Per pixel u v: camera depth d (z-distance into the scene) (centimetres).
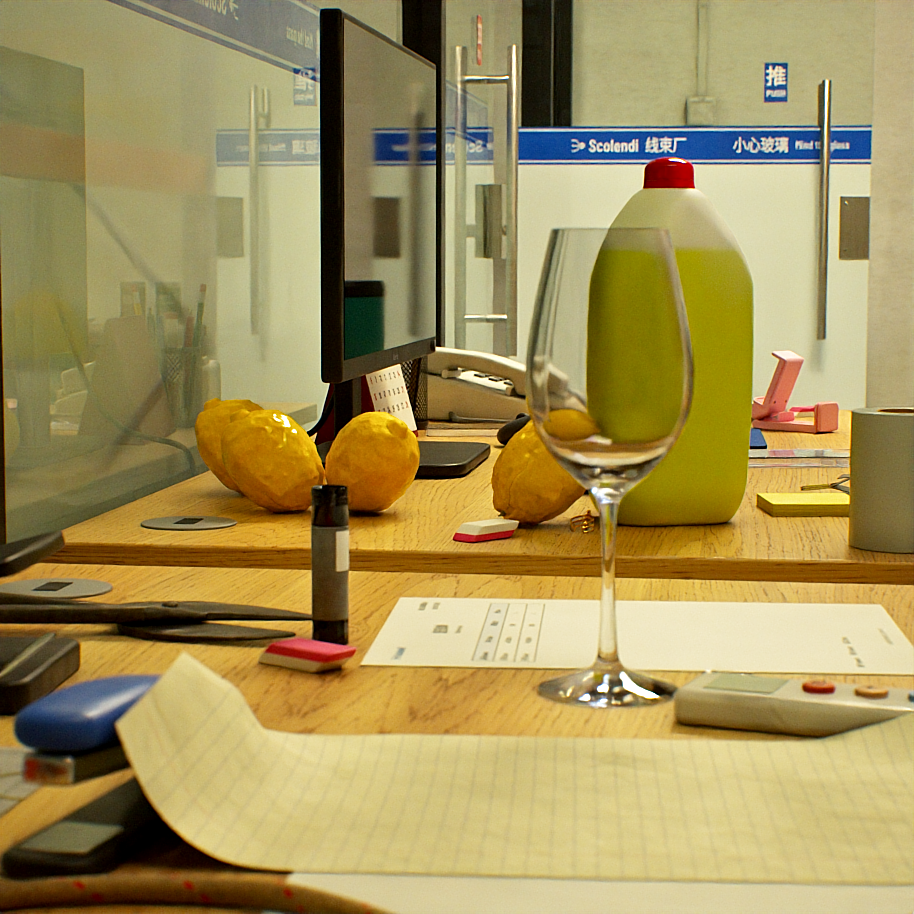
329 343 179.3
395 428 164.5
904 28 587.9
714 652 110.4
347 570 111.9
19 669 98.0
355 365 185.3
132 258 193.1
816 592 130.4
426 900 68.2
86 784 83.1
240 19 232.0
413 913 66.8
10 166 161.0
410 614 121.7
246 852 72.6
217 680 81.3
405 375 249.9
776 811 78.9
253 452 165.9
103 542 151.9
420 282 220.4
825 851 73.6
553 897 68.5
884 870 71.4
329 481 166.9
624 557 146.2
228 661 108.1
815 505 167.9
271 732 90.5
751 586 132.7
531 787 82.3
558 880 70.4
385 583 133.5
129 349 189.2
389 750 88.3
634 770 85.1
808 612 122.8
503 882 70.1
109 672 105.2
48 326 170.4
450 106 385.1
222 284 222.0
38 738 70.3
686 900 68.2
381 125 195.8
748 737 91.5
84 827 73.7
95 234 182.1
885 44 589.1
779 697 92.1
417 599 127.0
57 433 169.9
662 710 96.8
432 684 102.5
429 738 90.5
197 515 167.4
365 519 165.2
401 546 150.2
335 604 111.5
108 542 151.9
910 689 93.6
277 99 250.6
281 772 81.6
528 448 158.7
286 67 250.5
